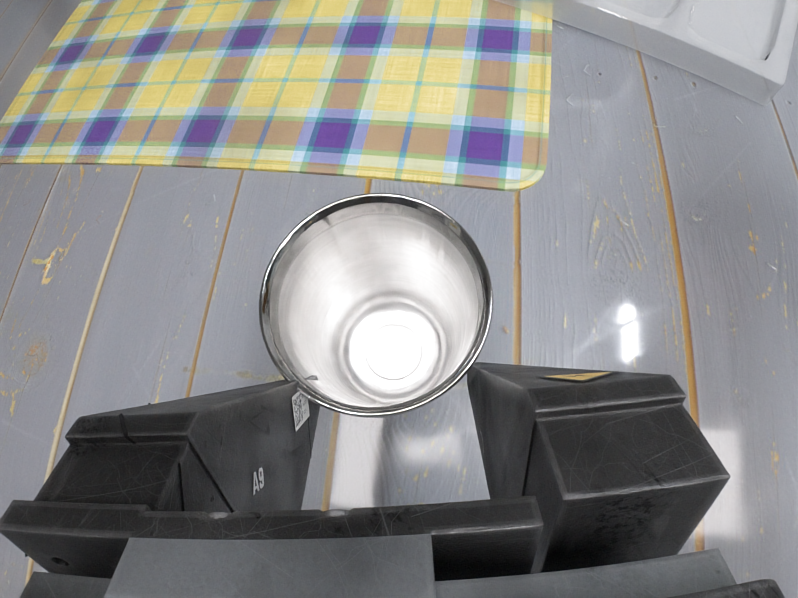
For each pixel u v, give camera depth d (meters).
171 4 0.423
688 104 0.300
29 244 0.340
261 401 0.103
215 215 0.320
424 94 0.328
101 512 0.055
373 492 0.242
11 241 0.345
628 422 0.063
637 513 0.057
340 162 0.316
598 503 0.055
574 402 0.065
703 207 0.272
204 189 0.330
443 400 0.254
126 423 0.071
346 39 0.362
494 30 0.344
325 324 0.206
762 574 0.199
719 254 0.260
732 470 0.219
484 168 0.299
